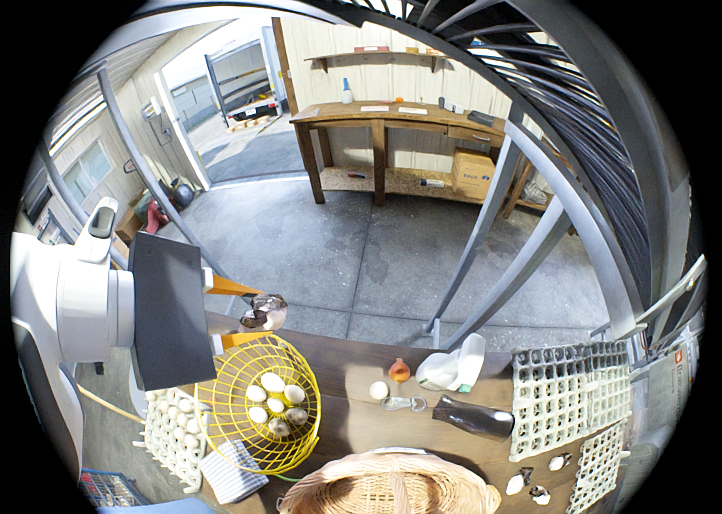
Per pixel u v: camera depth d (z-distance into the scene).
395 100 1.483
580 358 0.413
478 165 1.475
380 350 0.565
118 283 0.093
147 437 0.370
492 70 0.222
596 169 0.182
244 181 2.567
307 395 0.508
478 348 0.278
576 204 0.174
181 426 0.420
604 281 0.130
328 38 1.005
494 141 1.199
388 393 0.503
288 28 0.877
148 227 2.116
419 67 1.154
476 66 0.222
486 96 1.212
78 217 0.249
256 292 0.276
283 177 2.465
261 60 4.432
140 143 1.721
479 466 0.361
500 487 0.307
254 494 0.345
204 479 0.346
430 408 0.471
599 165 0.148
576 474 0.227
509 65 0.866
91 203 1.449
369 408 0.486
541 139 1.200
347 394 0.509
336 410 0.487
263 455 0.417
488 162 1.488
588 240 0.158
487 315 0.503
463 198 1.749
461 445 0.404
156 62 0.738
